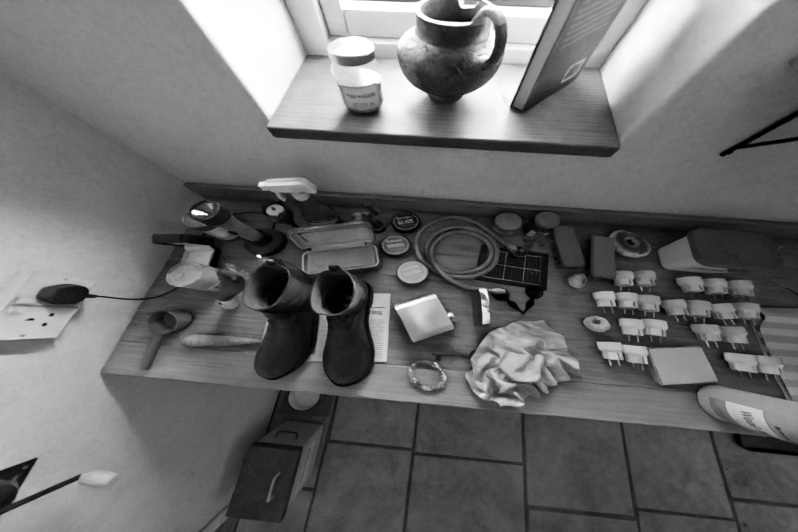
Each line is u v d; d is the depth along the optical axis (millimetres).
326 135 420
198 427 810
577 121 417
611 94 439
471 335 561
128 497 626
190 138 486
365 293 504
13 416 426
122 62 340
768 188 491
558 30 310
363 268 584
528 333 548
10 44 328
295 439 1044
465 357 534
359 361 490
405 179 565
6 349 409
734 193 516
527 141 399
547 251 648
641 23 390
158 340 527
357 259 590
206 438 849
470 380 509
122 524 621
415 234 669
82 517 539
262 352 492
